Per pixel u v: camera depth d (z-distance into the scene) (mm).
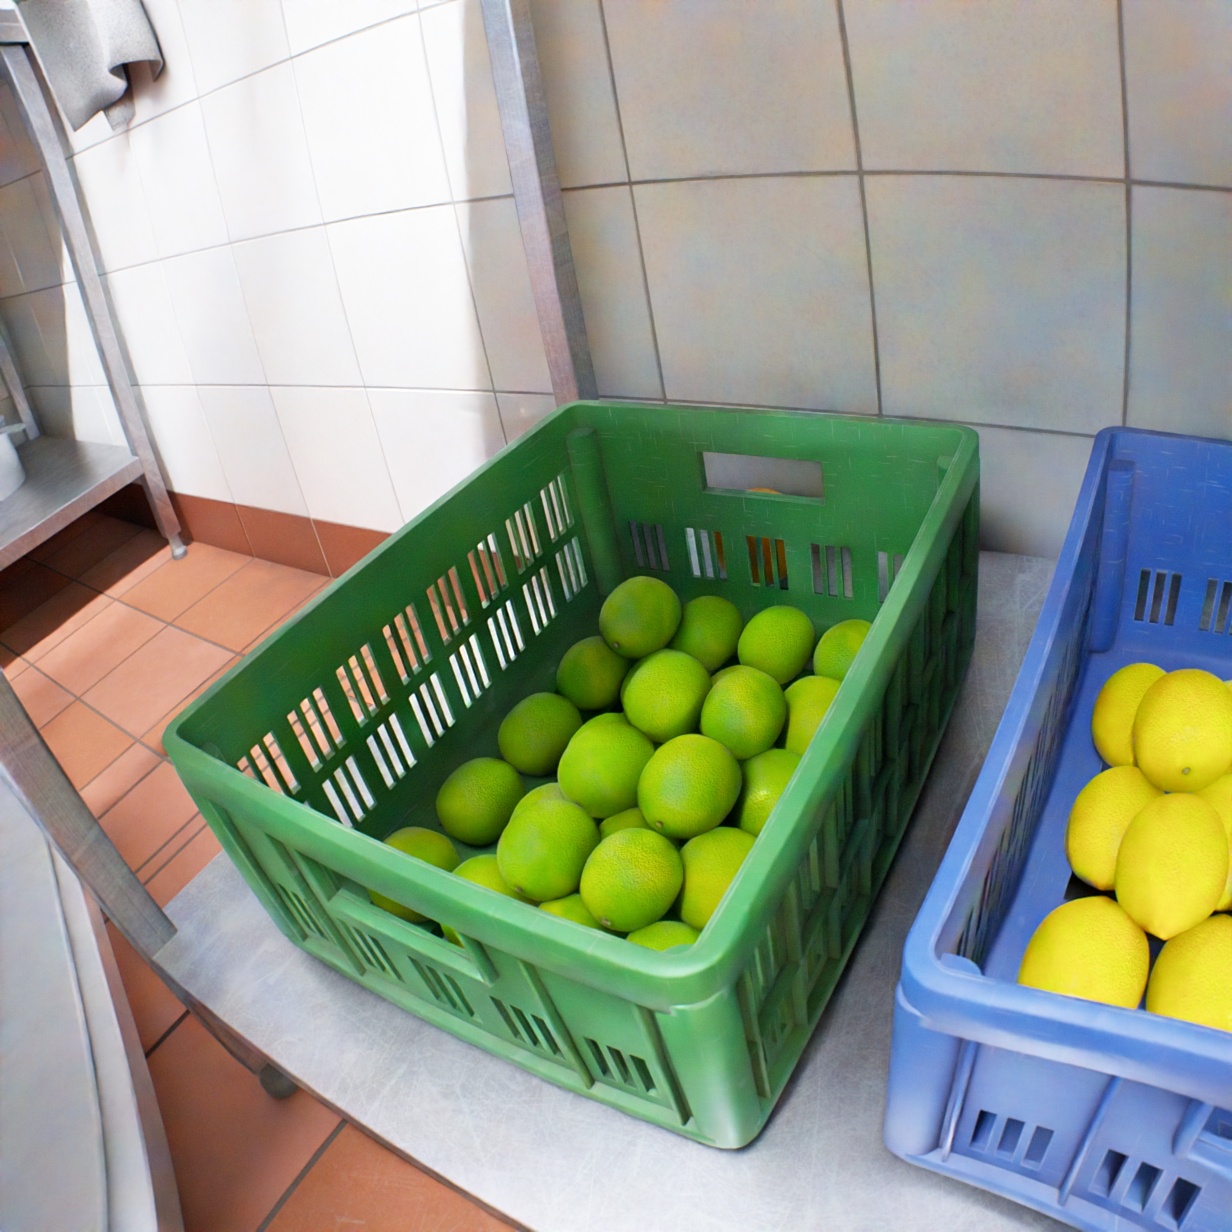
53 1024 467
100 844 429
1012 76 556
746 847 439
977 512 558
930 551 439
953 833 490
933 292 670
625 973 263
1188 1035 200
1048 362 653
